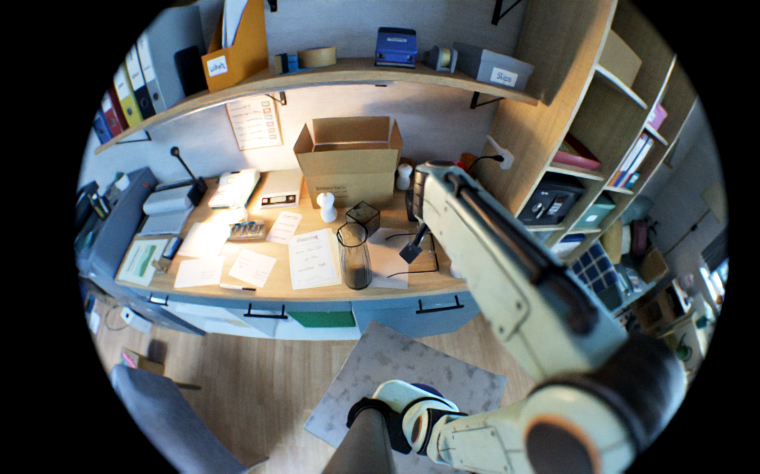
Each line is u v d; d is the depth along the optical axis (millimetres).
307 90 660
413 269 648
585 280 1204
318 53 405
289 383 1017
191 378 835
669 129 463
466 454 120
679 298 925
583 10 246
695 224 852
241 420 783
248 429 760
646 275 1174
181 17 210
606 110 583
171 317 771
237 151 780
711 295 632
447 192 159
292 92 651
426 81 454
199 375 872
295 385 1017
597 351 54
